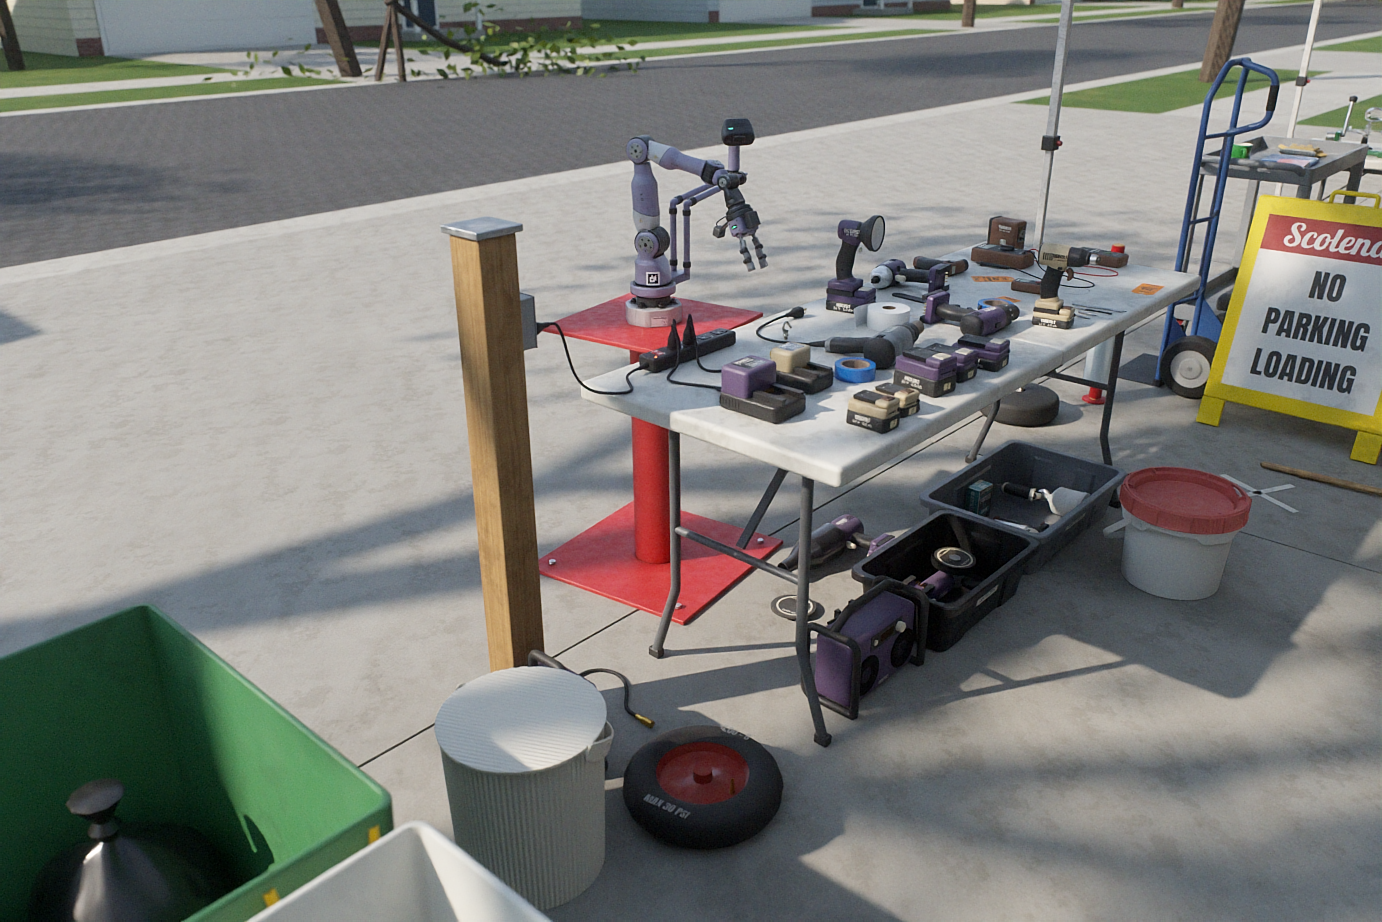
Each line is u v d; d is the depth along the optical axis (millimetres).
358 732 2478
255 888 1250
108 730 1814
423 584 3074
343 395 4448
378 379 4620
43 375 4692
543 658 2318
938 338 2682
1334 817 2212
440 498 3575
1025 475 3595
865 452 2056
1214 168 4525
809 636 2520
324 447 3964
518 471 2230
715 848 2145
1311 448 3900
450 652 2767
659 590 3011
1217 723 2489
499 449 2175
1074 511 3129
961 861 2109
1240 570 3117
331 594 3028
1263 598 2978
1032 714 2523
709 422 2196
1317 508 3469
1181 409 4250
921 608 2629
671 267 3029
